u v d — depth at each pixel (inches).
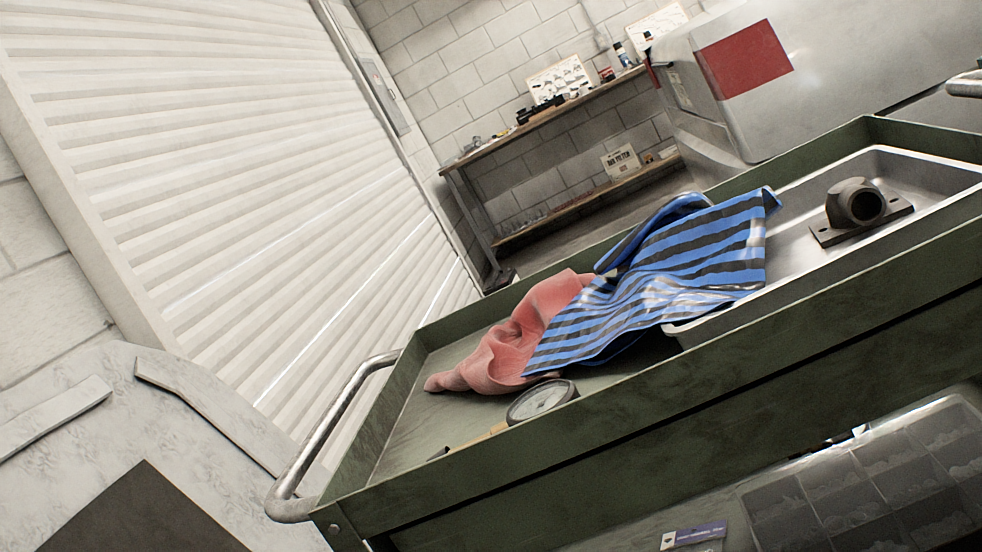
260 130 107.49
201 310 72.83
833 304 19.06
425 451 27.10
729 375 20.00
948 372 19.90
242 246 86.87
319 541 62.85
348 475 25.97
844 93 70.37
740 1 81.64
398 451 28.47
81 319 59.45
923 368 19.95
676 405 20.44
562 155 212.70
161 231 72.97
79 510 46.66
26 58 64.72
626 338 25.17
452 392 31.77
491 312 38.32
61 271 59.58
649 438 21.58
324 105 140.31
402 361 35.59
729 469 21.59
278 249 94.45
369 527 22.91
